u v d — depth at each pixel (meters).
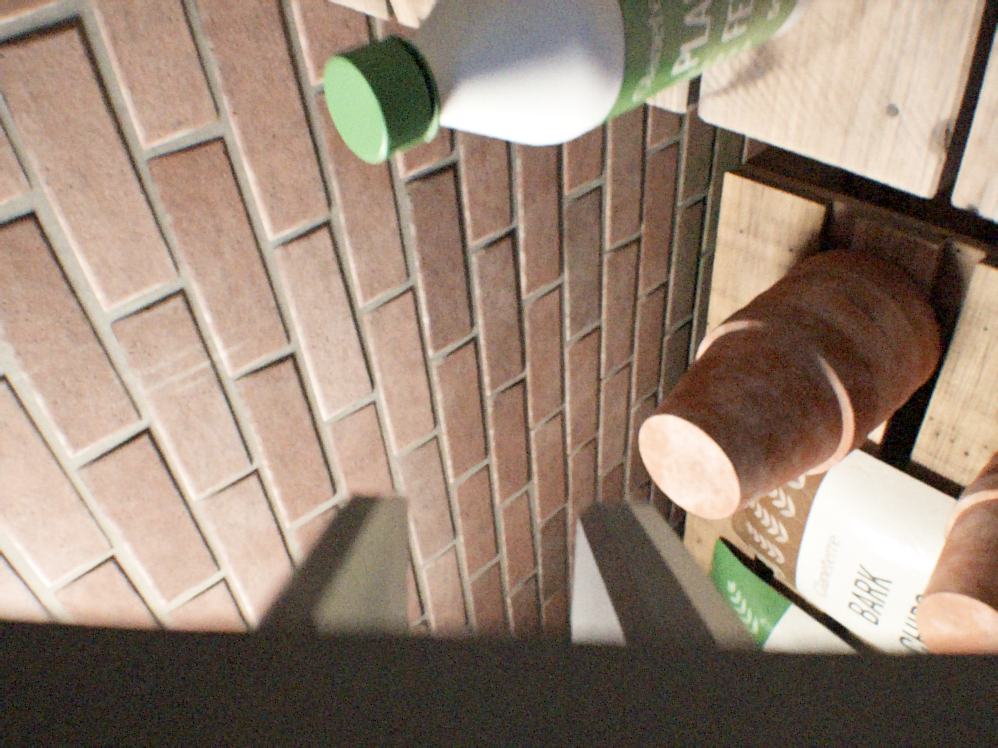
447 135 0.789
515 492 1.197
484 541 1.205
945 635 0.725
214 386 0.744
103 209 0.602
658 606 0.065
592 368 1.179
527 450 1.171
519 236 0.936
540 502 1.263
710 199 1.181
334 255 0.766
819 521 1.102
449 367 0.957
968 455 0.980
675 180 1.097
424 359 0.923
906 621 1.055
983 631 0.687
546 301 1.028
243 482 0.824
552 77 0.243
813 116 0.343
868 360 0.860
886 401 0.884
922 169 0.318
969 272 0.888
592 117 0.263
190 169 0.635
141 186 0.615
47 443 0.662
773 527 1.193
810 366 0.844
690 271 1.240
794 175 1.031
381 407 0.914
